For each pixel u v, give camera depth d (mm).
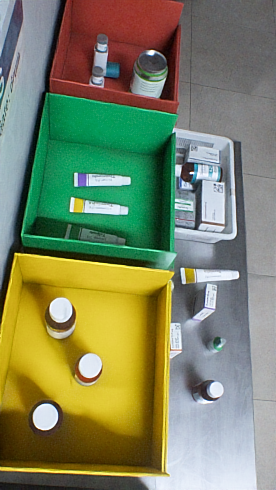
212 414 943
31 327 662
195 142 1162
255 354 1924
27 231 631
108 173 801
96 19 895
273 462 1753
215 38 2718
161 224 776
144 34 920
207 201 1059
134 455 617
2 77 430
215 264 1094
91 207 750
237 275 1068
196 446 910
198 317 997
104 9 872
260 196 2284
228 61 2656
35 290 686
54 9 751
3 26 409
